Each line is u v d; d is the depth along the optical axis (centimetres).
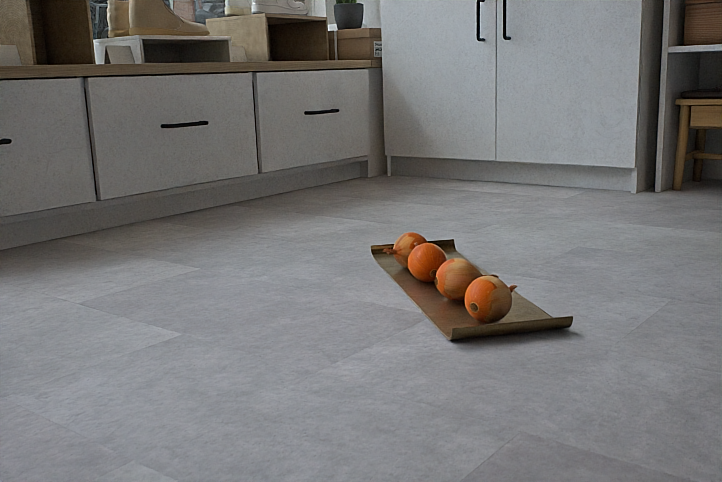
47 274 166.1
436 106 280.6
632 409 91.7
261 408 95.6
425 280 146.1
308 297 142.3
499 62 261.5
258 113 248.5
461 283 131.6
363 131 291.7
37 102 189.6
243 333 123.6
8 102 183.9
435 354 111.6
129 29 242.0
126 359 113.9
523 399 95.5
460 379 102.3
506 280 149.0
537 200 236.2
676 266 154.8
